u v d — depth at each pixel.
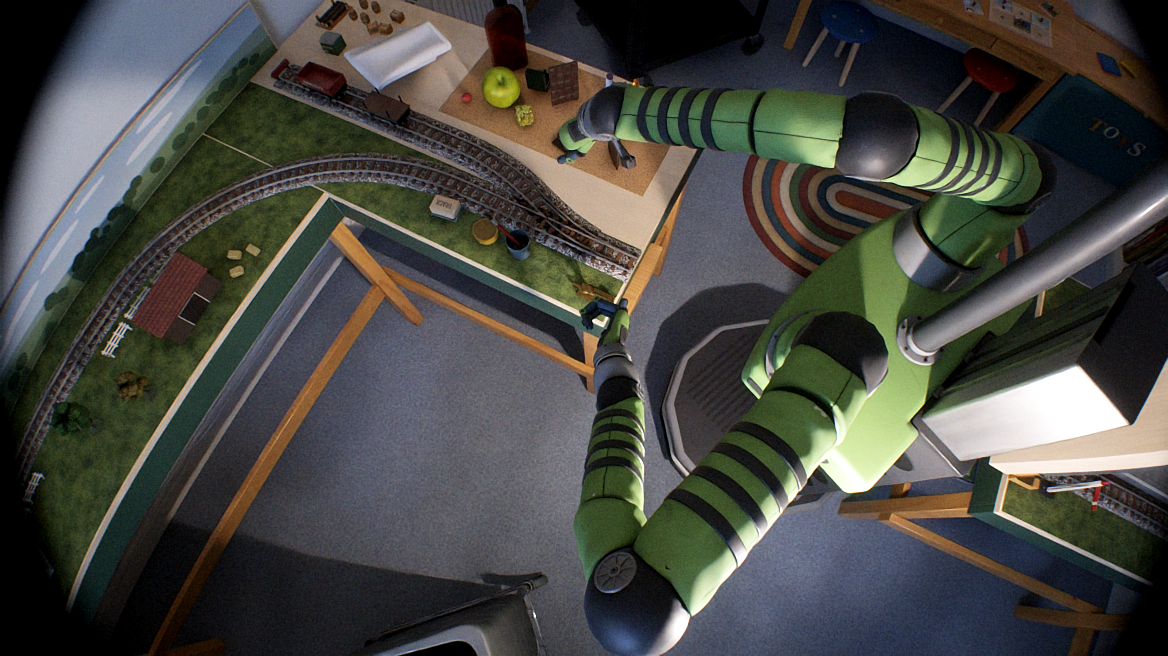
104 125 1.035
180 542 1.701
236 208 1.189
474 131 1.270
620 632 0.457
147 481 1.028
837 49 2.458
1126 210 0.459
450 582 1.690
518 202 1.197
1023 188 0.701
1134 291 0.560
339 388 1.907
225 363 1.129
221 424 1.807
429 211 1.190
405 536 1.736
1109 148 2.128
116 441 0.997
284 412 1.872
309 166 1.227
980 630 1.636
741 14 2.323
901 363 0.867
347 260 2.086
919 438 0.847
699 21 2.301
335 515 1.754
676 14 2.314
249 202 1.195
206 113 1.252
